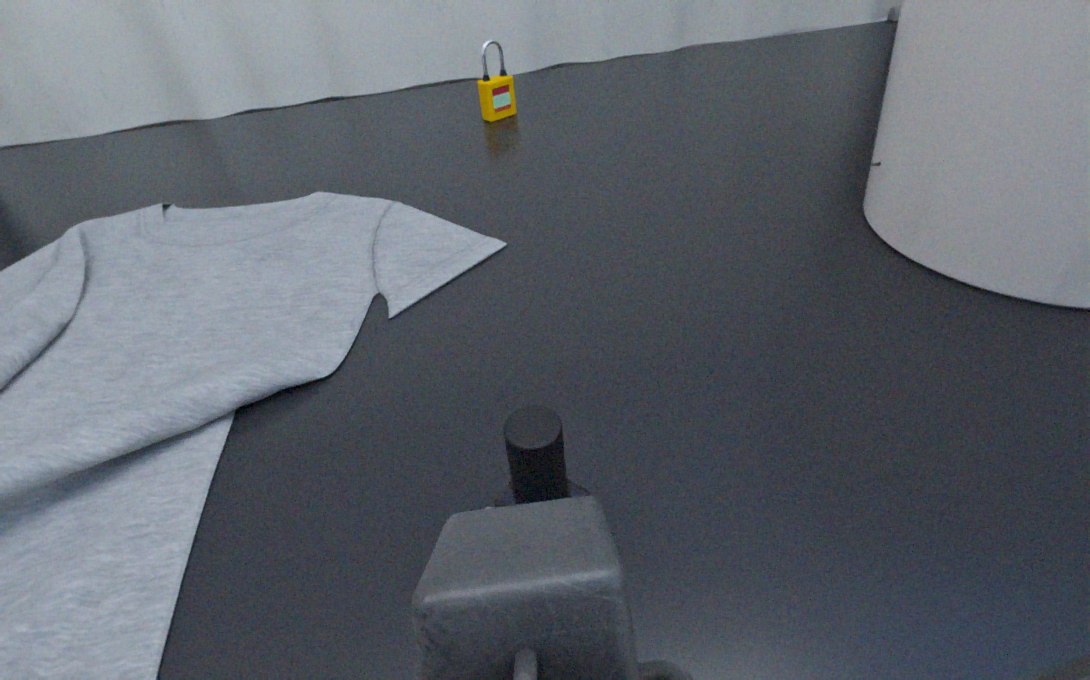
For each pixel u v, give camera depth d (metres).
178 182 0.621
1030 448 0.271
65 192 0.624
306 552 0.258
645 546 0.247
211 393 0.319
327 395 0.338
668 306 0.379
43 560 0.262
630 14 0.853
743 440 0.288
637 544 0.248
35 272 0.479
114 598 0.245
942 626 0.213
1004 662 0.202
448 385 0.337
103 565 0.253
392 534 0.262
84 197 0.609
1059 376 0.305
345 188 0.573
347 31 0.781
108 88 0.762
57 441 0.285
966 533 0.241
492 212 0.506
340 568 0.251
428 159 0.616
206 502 0.284
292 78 0.803
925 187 0.368
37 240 0.535
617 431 0.299
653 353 0.344
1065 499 0.249
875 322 0.350
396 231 0.488
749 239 0.437
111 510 0.282
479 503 0.271
